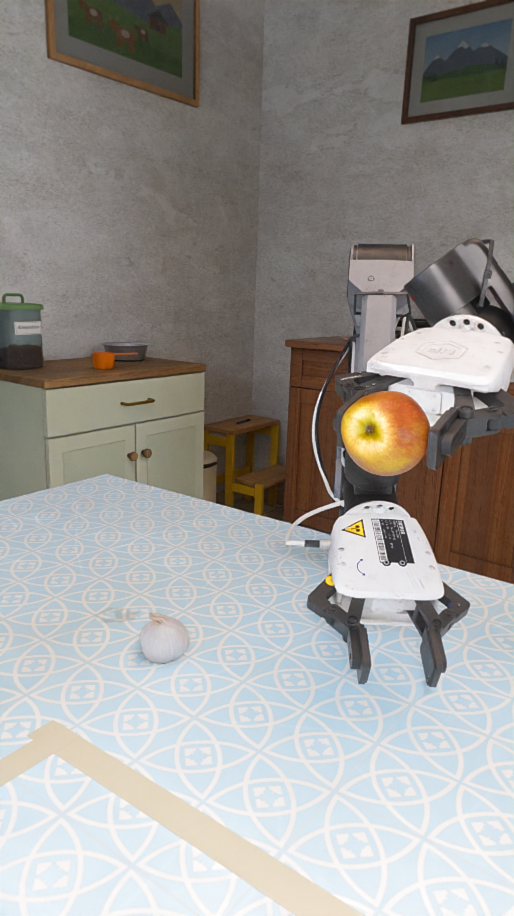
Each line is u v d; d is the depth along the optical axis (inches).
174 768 21.41
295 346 106.23
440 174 106.04
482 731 23.73
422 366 20.54
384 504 26.42
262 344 133.03
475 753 22.60
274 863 18.07
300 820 19.53
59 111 92.26
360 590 24.02
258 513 119.85
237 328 129.48
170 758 21.84
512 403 19.91
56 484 81.45
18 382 80.63
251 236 127.86
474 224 104.20
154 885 17.34
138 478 91.97
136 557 37.54
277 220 125.80
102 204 100.24
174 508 45.90
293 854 18.38
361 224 115.62
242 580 35.04
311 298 124.28
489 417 19.25
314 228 121.32
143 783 20.73
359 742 22.90
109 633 29.38
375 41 108.75
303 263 124.00
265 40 120.78
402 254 34.36
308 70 116.70
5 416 83.94
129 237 105.22
